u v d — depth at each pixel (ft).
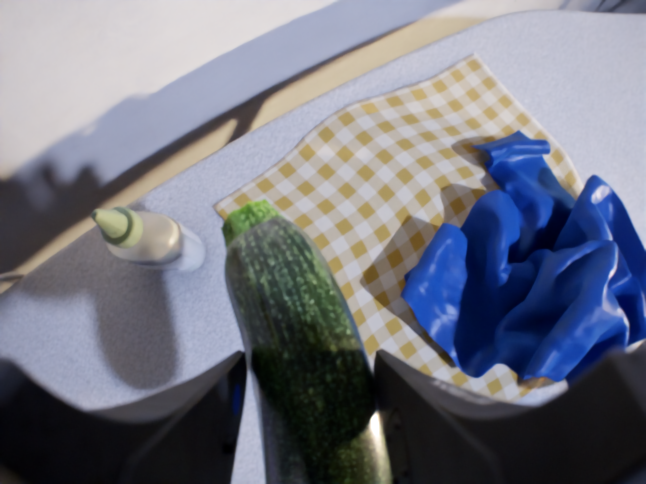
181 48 1.184
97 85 1.107
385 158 1.152
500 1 1.907
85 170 1.444
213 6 1.092
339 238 1.110
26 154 1.151
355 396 0.417
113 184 1.653
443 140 1.157
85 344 1.069
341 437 0.397
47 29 0.815
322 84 1.880
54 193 1.436
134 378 1.049
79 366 1.056
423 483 0.265
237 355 0.419
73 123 1.182
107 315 1.084
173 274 1.103
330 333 0.429
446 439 0.225
